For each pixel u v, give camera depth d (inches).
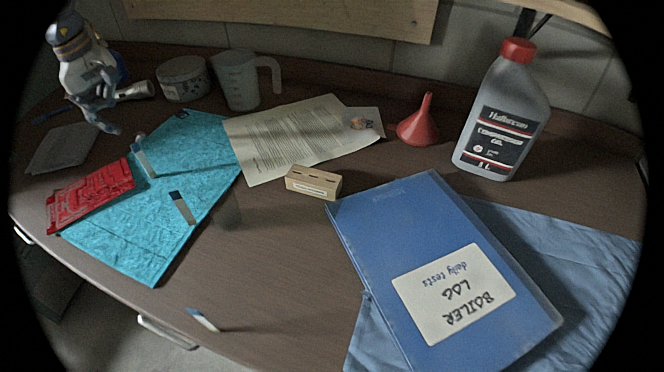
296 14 23.94
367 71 25.68
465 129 18.33
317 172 18.29
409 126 21.90
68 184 19.15
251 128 23.14
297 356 12.11
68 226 16.39
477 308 12.78
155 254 15.28
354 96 26.95
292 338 12.63
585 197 18.31
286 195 18.49
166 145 21.76
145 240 15.88
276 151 21.38
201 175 19.51
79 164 20.41
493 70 15.10
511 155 17.39
